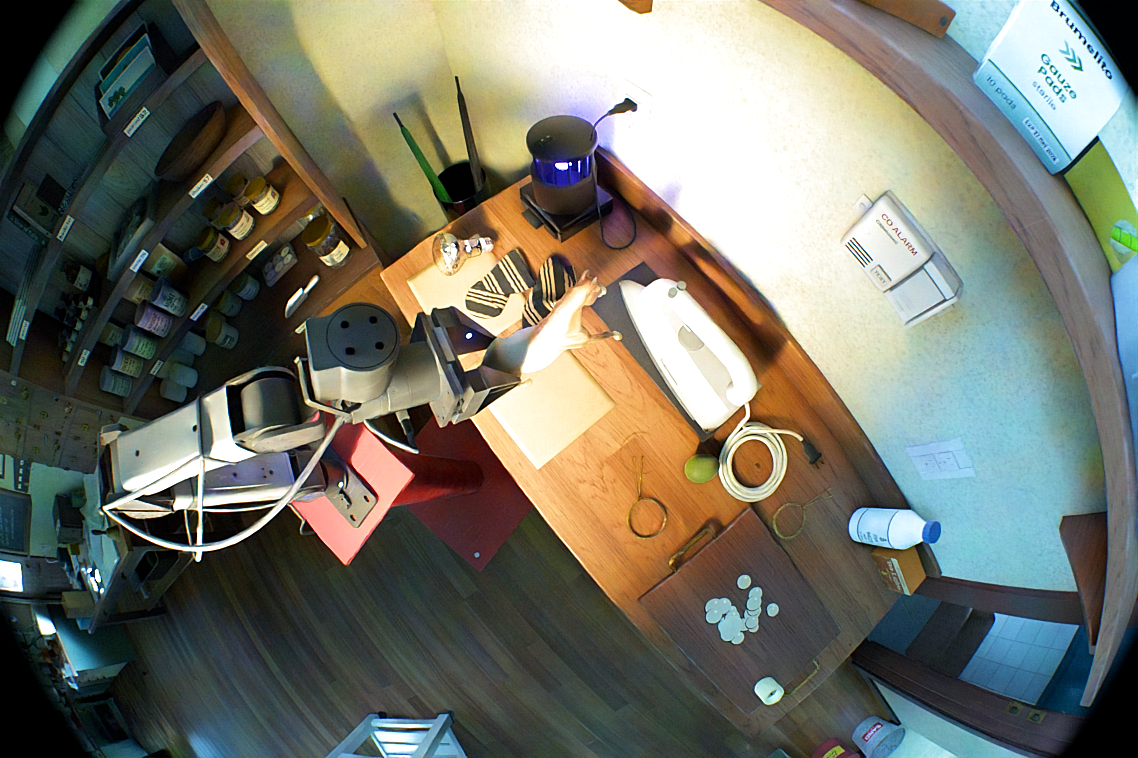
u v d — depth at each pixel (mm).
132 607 1110
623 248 677
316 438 297
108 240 446
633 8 318
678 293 492
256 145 691
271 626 1236
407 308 656
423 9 690
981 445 294
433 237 694
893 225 265
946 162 193
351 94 795
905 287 291
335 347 240
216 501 321
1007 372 228
